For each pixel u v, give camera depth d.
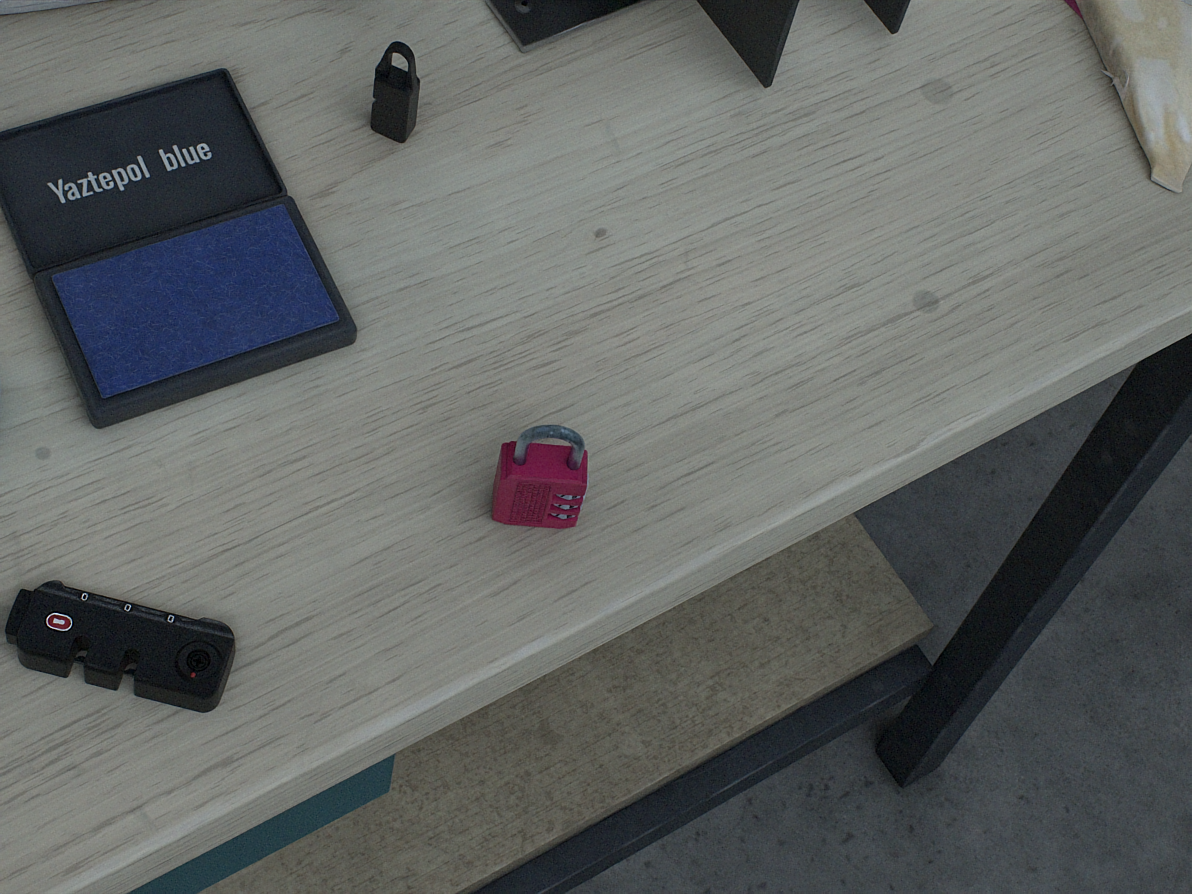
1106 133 0.944
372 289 0.851
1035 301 0.893
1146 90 0.940
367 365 0.833
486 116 0.901
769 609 1.597
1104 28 0.958
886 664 1.610
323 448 0.813
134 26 0.899
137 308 0.815
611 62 0.924
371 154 0.883
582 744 1.524
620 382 0.845
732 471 0.833
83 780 0.736
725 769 1.551
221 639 0.755
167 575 0.778
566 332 0.853
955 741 1.709
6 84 0.875
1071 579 1.440
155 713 0.752
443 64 0.911
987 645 1.531
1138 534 1.908
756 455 0.838
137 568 0.778
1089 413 1.964
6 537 0.777
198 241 0.833
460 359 0.840
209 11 0.908
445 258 0.863
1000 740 1.790
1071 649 1.841
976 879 1.726
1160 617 1.869
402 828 1.475
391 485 0.809
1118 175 0.933
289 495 0.801
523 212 0.879
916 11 0.964
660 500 0.822
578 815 1.497
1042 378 0.875
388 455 0.815
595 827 1.516
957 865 1.730
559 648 0.799
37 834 0.725
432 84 0.905
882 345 0.871
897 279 0.889
